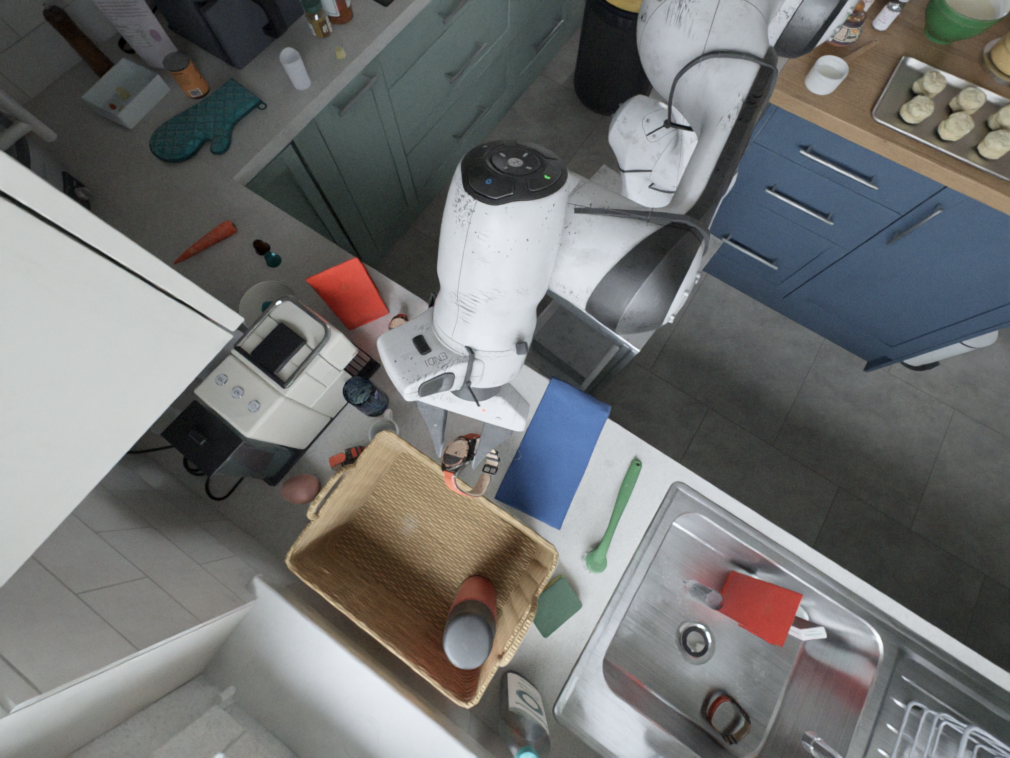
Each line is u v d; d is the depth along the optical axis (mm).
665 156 749
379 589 811
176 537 690
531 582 752
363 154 1498
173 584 584
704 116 354
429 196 2114
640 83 2135
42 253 259
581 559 856
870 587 849
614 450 918
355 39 1241
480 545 854
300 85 1190
